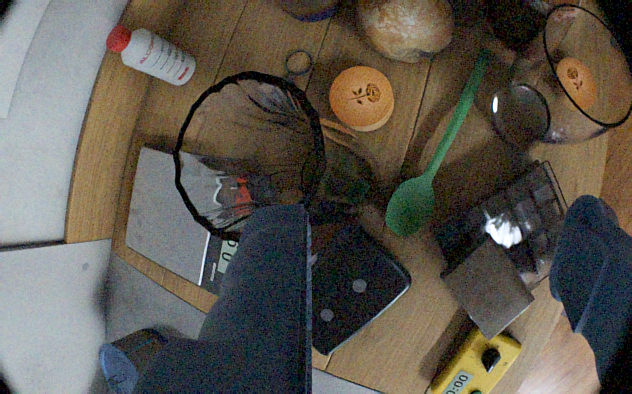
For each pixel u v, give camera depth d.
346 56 0.312
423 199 0.288
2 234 0.235
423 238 0.293
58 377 0.326
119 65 0.330
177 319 0.381
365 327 0.280
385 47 0.270
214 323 0.052
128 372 0.316
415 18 0.237
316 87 0.323
